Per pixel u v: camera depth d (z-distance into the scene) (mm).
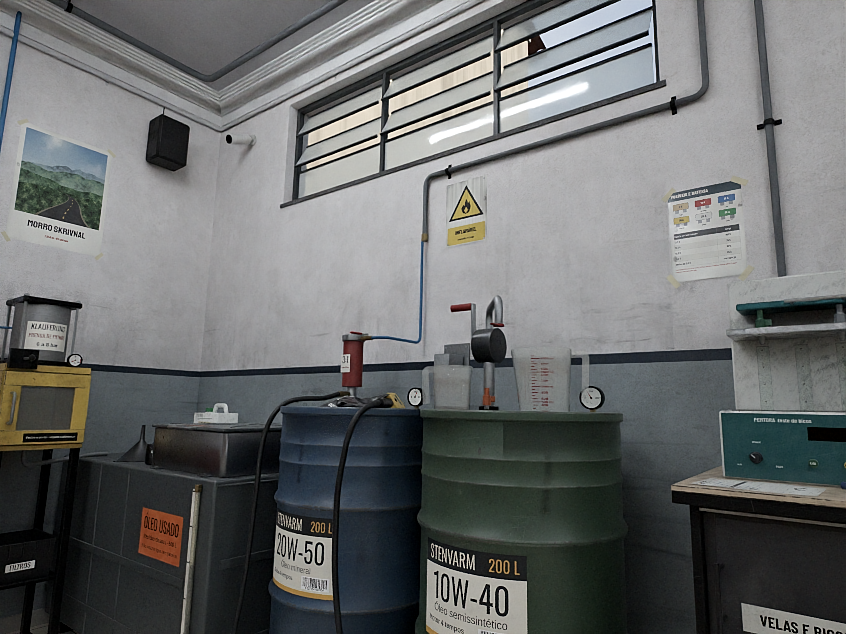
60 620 2447
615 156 1914
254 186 3248
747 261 1620
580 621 1270
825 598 992
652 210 1810
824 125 1551
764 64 1645
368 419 1705
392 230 2514
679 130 1794
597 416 1365
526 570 1272
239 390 3052
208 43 3007
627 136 1898
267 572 2028
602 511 1346
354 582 1625
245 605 1945
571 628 1260
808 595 1007
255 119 3344
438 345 2263
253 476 2026
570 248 1968
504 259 2129
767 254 1592
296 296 2866
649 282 1783
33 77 2739
